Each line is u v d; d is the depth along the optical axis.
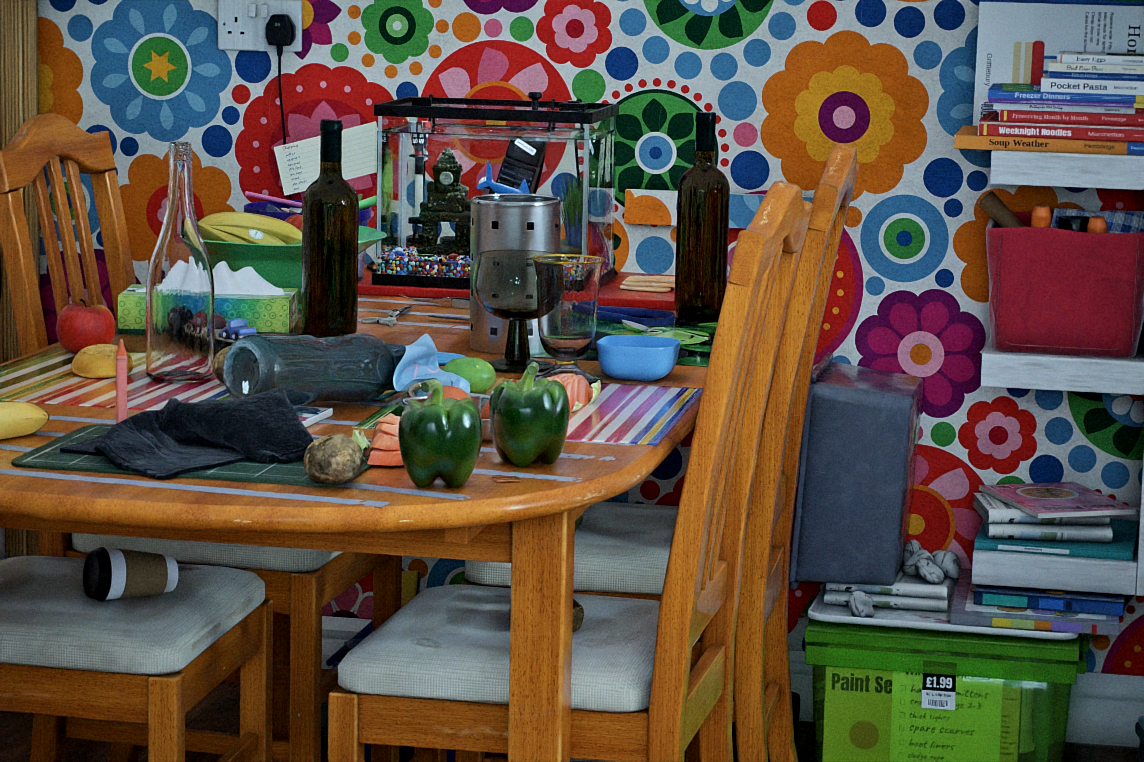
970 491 4.649
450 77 4.718
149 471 2.901
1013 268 4.318
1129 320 4.301
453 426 2.852
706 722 3.589
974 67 4.541
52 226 4.063
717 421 3.176
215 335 3.692
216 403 2.999
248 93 4.793
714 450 3.183
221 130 4.813
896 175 4.593
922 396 4.558
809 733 4.678
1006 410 4.616
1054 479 4.618
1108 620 4.288
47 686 3.403
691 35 4.625
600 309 4.120
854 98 4.588
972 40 4.535
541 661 3.070
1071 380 4.310
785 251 3.443
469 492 2.862
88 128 4.860
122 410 3.124
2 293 4.889
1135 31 4.459
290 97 4.779
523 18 4.677
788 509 4.119
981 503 4.488
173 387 3.433
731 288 3.149
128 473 2.913
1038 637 4.282
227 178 4.824
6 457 2.987
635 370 3.544
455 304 4.169
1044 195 4.550
